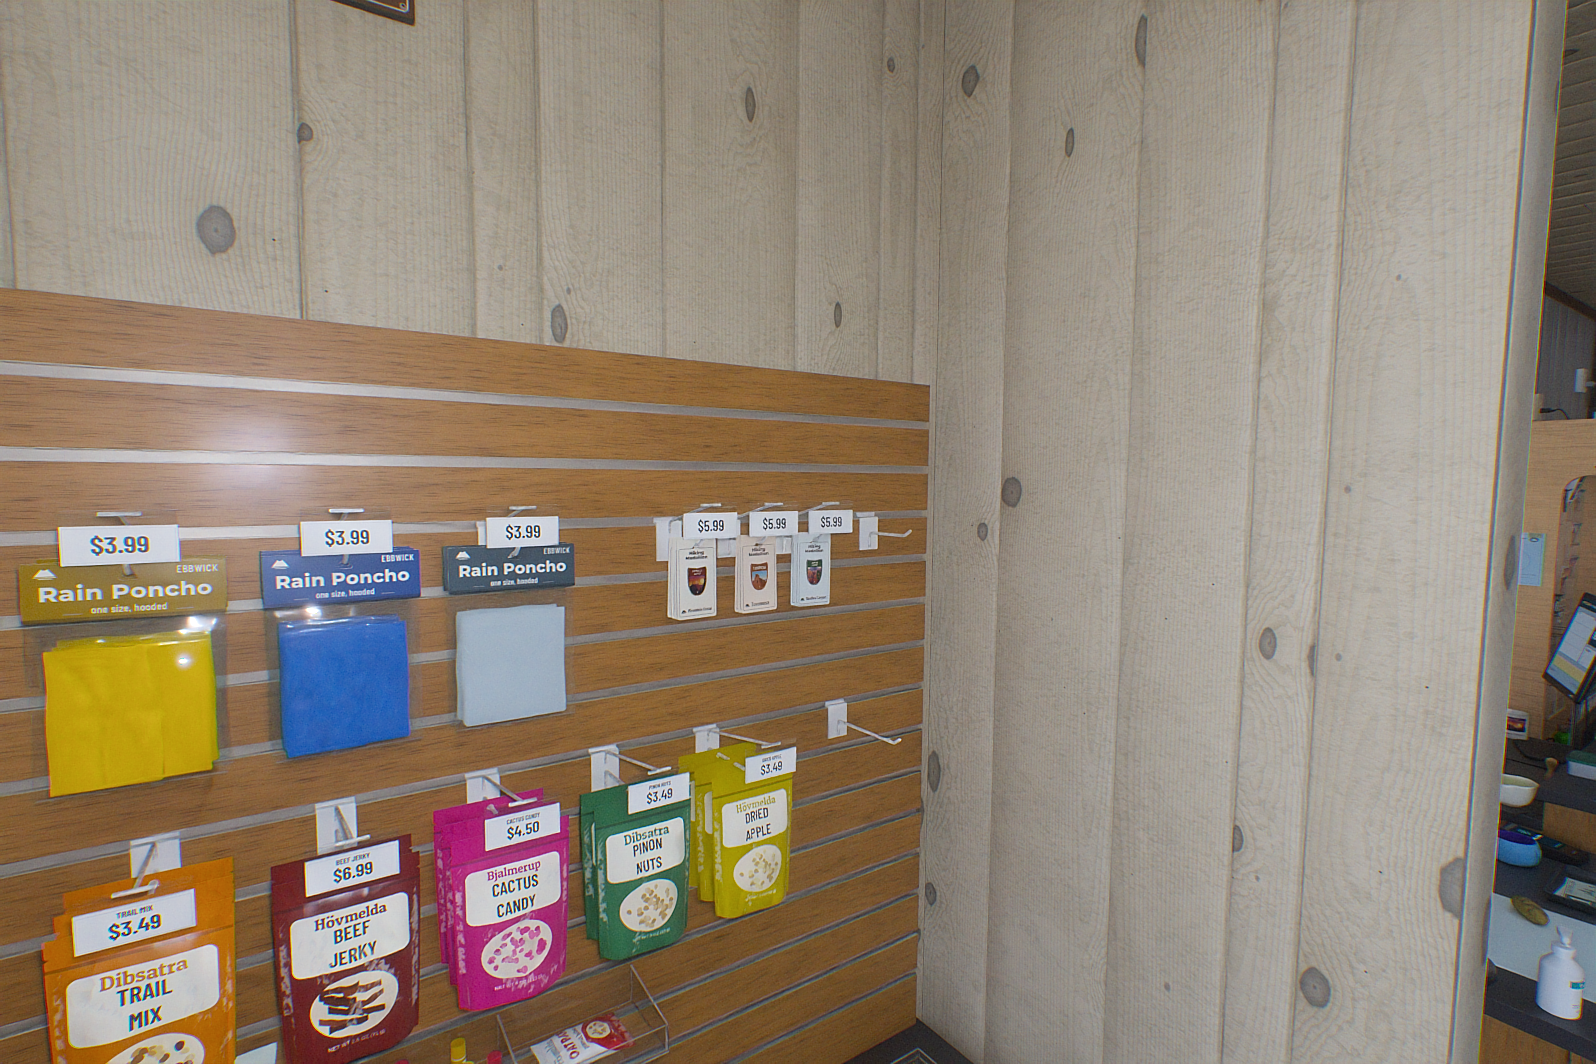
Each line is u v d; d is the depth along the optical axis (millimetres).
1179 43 1010
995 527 1288
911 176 1317
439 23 891
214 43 777
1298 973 937
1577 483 3528
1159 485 1055
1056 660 1201
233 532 807
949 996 1417
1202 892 1029
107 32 731
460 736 939
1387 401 842
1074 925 1193
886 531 1313
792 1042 1273
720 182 1111
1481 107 770
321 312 844
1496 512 791
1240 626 978
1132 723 1101
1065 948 1208
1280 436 930
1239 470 970
